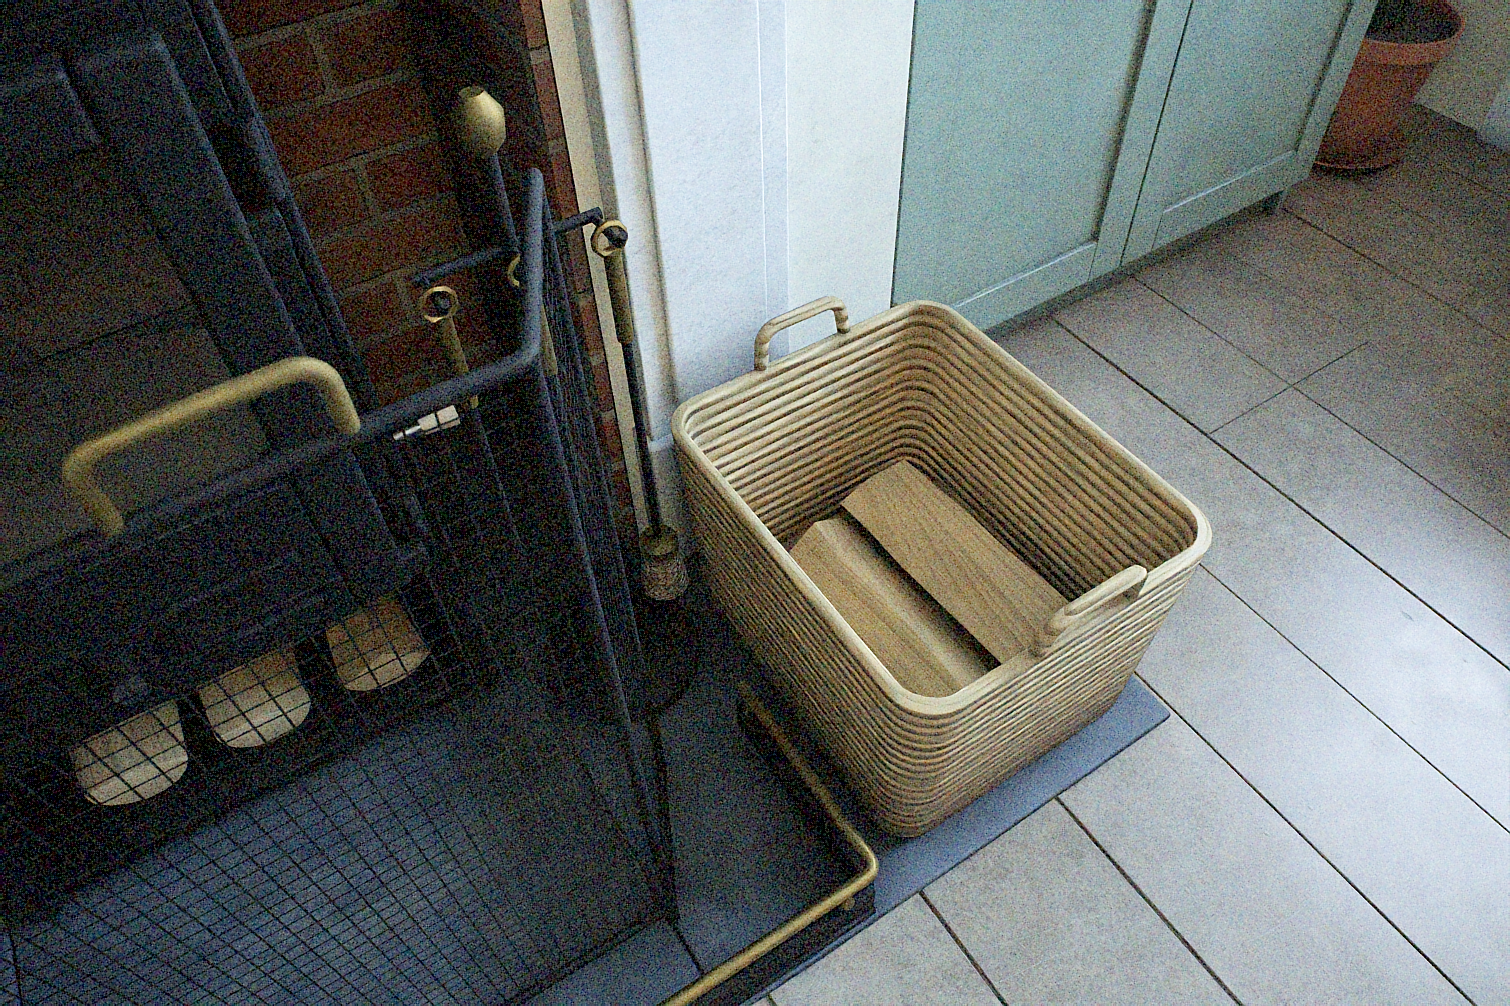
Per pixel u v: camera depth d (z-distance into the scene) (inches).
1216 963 34.85
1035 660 30.48
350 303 47.47
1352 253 60.97
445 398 15.95
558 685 42.02
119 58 19.71
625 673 41.97
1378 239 61.84
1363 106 63.23
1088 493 38.02
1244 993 34.17
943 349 42.31
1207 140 53.23
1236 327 56.78
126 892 37.31
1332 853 37.20
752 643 41.40
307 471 28.45
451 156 44.12
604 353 38.90
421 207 46.35
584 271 35.83
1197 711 41.27
